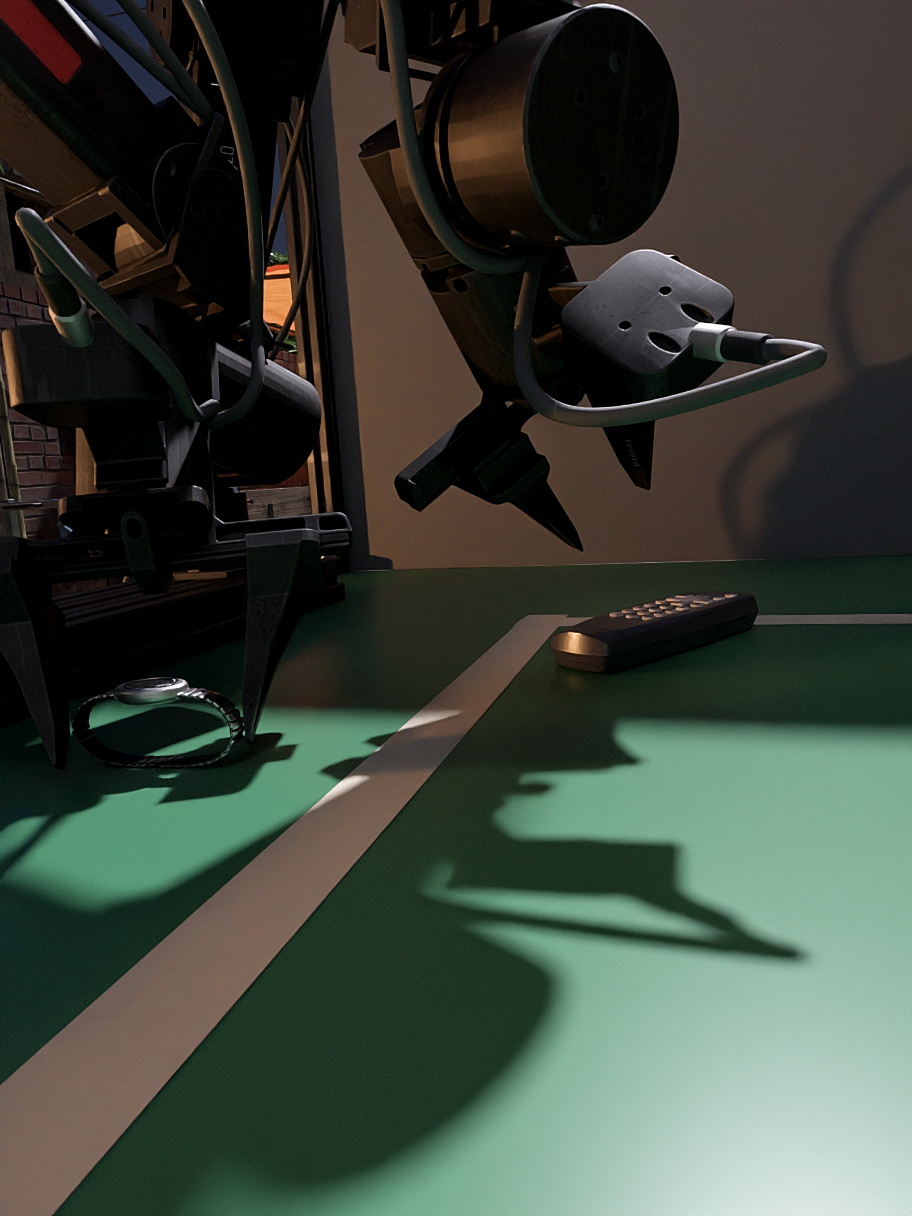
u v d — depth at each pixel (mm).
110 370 259
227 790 285
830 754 281
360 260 906
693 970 167
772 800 246
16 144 330
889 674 375
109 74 329
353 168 890
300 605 364
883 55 720
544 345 311
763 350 239
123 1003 168
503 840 232
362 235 900
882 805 238
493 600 674
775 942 174
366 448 943
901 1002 153
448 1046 149
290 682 437
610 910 191
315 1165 125
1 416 3528
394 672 444
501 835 235
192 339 368
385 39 255
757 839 222
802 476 801
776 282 779
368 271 905
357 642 535
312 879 216
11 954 189
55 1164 128
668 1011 155
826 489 796
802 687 364
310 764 306
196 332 374
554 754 299
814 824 229
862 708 328
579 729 326
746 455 814
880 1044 142
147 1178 124
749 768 273
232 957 182
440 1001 162
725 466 822
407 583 823
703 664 416
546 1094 136
